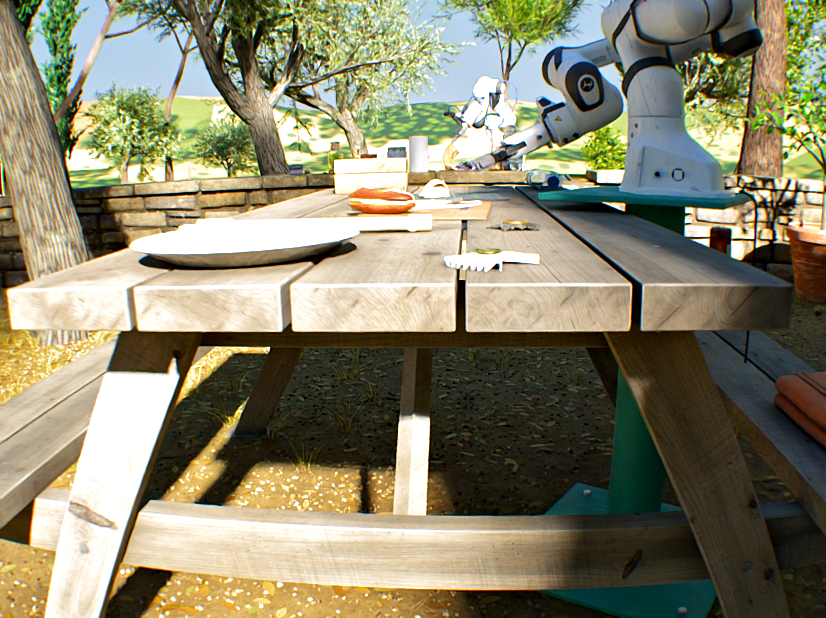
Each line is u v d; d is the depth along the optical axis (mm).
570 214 1128
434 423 2204
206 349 1587
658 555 808
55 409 1116
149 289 575
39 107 2783
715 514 746
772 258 4373
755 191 4265
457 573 835
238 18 7328
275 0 7567
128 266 695
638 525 807
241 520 849
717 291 534
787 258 4338
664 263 633
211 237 811
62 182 2962
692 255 681
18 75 2648
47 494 889
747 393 1121
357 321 566
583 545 813
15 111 2694
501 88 4786
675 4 1062
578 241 792
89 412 1107
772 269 4363
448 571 836
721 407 716
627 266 618
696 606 1186
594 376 2609
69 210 3026
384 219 898
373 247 772
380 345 776
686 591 1240
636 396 722
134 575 1358
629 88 1205
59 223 2989
